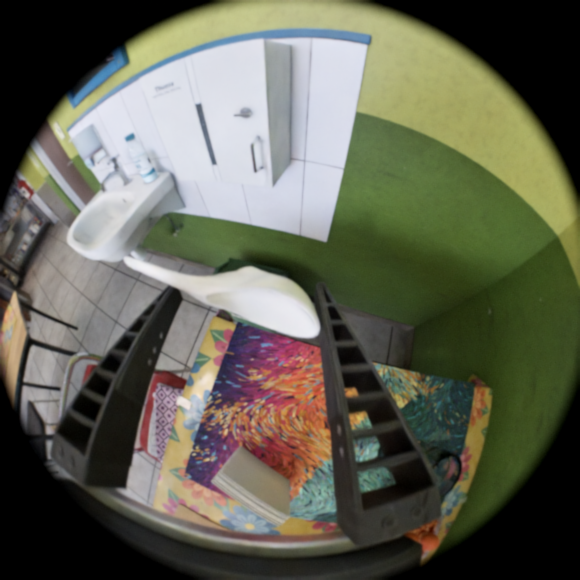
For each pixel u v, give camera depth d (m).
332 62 0.179
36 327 1.004
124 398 0.054
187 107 0.221
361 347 0.074
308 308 0.082
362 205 0.487
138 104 0.269
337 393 0.059
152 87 0.167
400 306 0.912
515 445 0.176
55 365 0.885
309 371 0.357
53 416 0.657
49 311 1.111
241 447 0.284
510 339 0.357
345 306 1.122
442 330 0.778
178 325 1.141
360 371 0.066
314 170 0.430
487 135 0.168
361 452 0.285
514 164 0.171
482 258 0.437
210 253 1.056
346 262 0.752
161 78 0.153
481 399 0.304
